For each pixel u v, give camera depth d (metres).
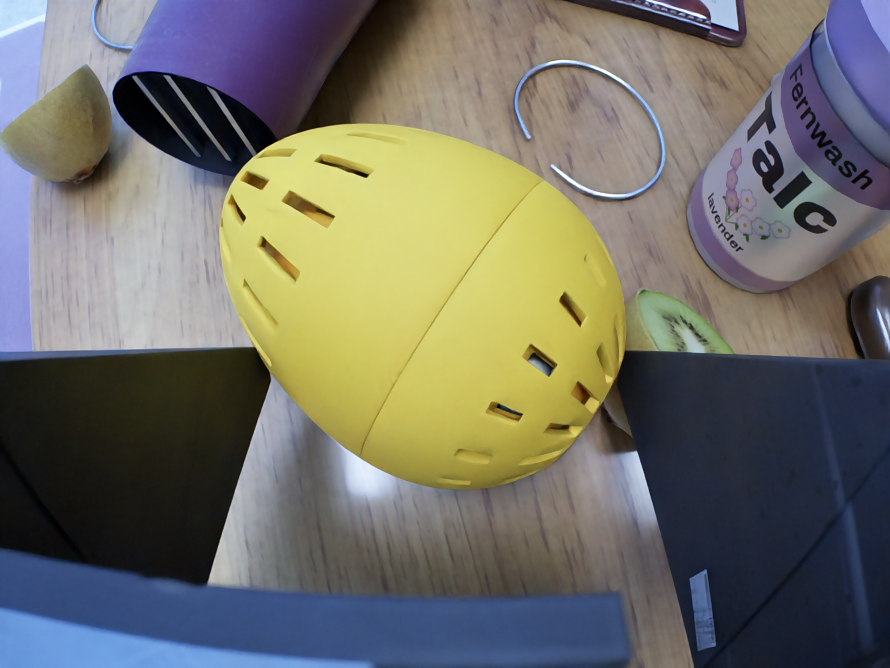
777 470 0.067
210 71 0.131
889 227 0.198
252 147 0.164
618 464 0.174
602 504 0.171
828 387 0.057
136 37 0.214
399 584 0.164
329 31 0.156
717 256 0.181
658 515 0.109
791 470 0.063
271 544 0.166
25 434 0.051
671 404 0.105
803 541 0.059
